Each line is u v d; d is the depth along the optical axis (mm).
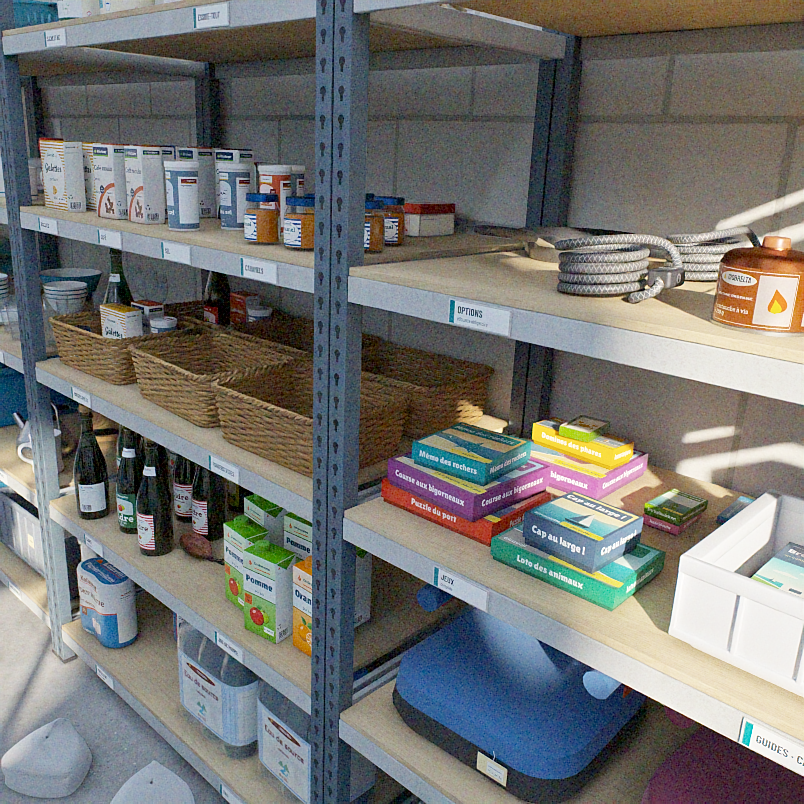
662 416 1549
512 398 1723
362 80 1120
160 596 1828
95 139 2885
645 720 1435
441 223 1680
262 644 1606
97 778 1936
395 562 1235
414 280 1098
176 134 2521
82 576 2226
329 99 1140
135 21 1450
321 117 1158
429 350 1943
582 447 1433
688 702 923
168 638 2277
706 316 922
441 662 1395
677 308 965
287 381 1703
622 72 1474
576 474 1384
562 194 1555
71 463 2456
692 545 1234
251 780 1781
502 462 1235
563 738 1231
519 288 1061
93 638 2263
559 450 1476
